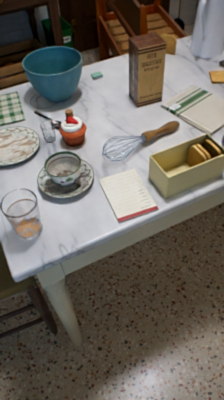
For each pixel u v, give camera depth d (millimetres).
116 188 816
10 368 1287
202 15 1070
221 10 1096
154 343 1325
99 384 1239
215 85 1098
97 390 1227
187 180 781
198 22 1149
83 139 927
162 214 781
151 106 1037
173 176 742
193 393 1208
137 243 1626
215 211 1732
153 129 965
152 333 1350
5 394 1231
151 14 2353
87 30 2781
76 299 1455
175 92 1081
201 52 1202
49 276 822
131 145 924
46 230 751
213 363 1269
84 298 1457
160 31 2176
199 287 1468
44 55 1071
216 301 1424
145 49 901
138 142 931
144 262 1558
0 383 1255
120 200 790
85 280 1512
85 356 1304
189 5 3058
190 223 1690
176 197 797
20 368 1286
